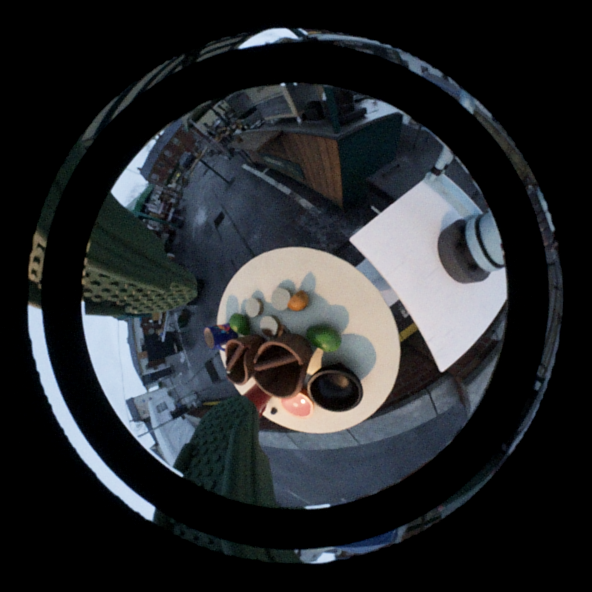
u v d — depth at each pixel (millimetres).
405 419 376
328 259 274
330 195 972
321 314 279
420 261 194
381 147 446
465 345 130
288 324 315
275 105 317
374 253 240
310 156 649
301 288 301
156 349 2637
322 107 267
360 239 253
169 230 4445
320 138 421
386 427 416
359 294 244
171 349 3171
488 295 99
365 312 238
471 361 230
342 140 374
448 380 301
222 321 440
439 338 168
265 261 350
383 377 211
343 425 237
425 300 189
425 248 186
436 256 175
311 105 287
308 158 689
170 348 3137
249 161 1828
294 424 301
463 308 141
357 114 237
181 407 2115
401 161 377
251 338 306
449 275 159
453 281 156
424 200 172
